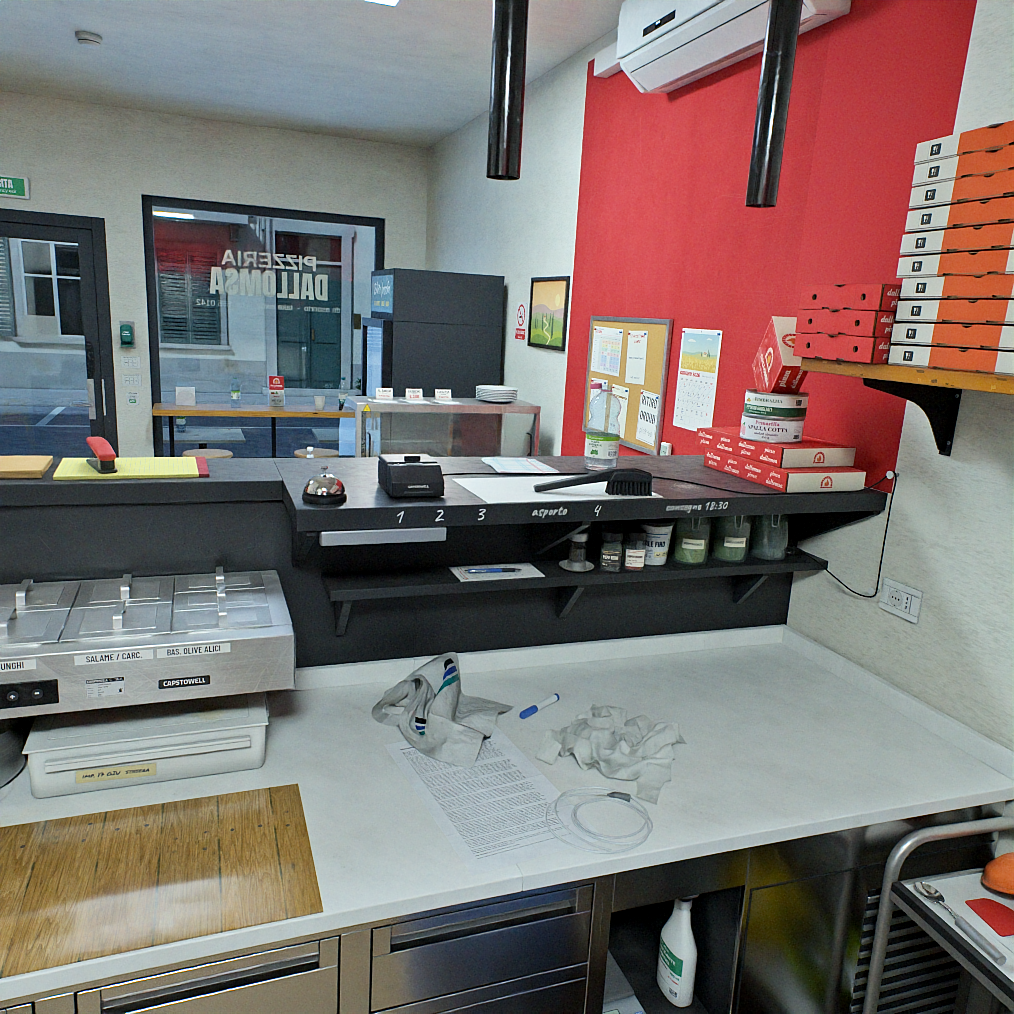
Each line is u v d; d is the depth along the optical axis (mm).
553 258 3984
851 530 2203
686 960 1706
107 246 5505
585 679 2117
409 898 1306
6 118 5178
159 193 5536
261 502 1861
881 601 2104
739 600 2335
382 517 1654
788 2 1561
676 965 1718
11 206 5285
